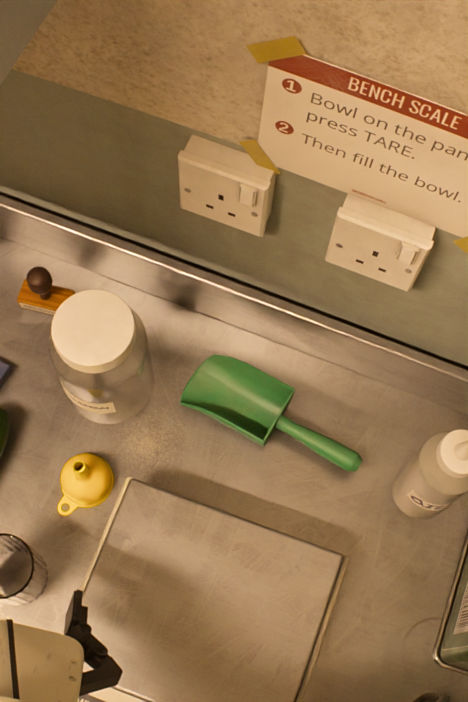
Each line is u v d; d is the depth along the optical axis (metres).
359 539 0.930
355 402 0.991
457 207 0.684
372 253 0.760
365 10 0.546
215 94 0.690
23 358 1.002
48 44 0.714
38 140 0.871
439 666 0.878
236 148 0.748
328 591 0.824
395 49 0.567
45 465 0.953
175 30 0.637
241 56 0.636
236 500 0.944
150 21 0.639
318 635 0.811
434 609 0.902
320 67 0.602
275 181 0.771
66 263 1.051
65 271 1.047
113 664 0.631
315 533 0.932
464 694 0.867
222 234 0.899
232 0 0.585
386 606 0.902
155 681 0.787
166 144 0.786
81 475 0.893
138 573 0.827
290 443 0.970
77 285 1.040
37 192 0.981
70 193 0.951
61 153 0.877
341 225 0.736
